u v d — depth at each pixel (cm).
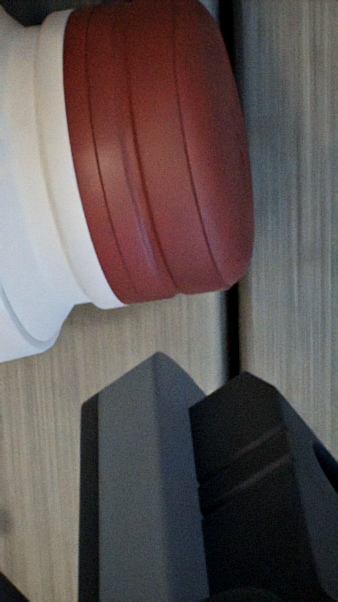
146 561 9.7
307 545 9.6
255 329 24.4
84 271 20.1
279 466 10.6
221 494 10.7
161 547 9.8
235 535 10.2
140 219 19.6
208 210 19.6
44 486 26.2
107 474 11.0
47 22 20.4
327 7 22.4
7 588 13.2
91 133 19.4
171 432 11.2
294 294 24.1
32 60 20.1
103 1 22.9
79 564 10.3
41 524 26.5
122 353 25.0
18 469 26.2
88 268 20.1
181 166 19.3
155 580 9.5
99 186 19.5
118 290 20.5
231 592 8.7
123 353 25.0
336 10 22.3
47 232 19.9
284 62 22.8
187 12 20.1
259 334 24.4
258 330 24.4
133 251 19.9
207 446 11.3
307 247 23.8
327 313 24.1
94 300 20.7
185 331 24.6
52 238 19.9
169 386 11.9
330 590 9.3
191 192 19.4
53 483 26.2
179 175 19.3
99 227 19.7
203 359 24.7
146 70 19.4
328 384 24.5
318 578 9.2
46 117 19.5
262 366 24.6
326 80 22.8
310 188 23.4
